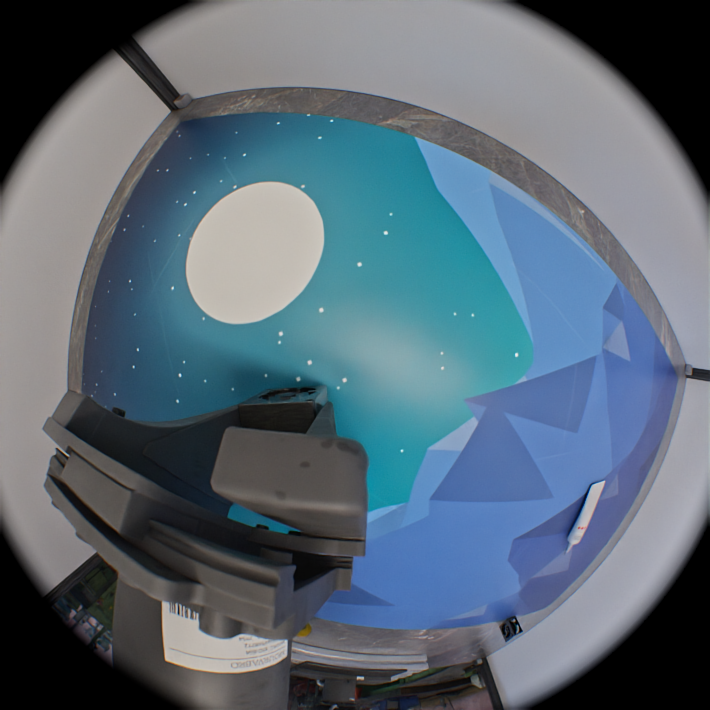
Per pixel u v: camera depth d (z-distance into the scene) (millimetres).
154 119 130
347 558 75
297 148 148
